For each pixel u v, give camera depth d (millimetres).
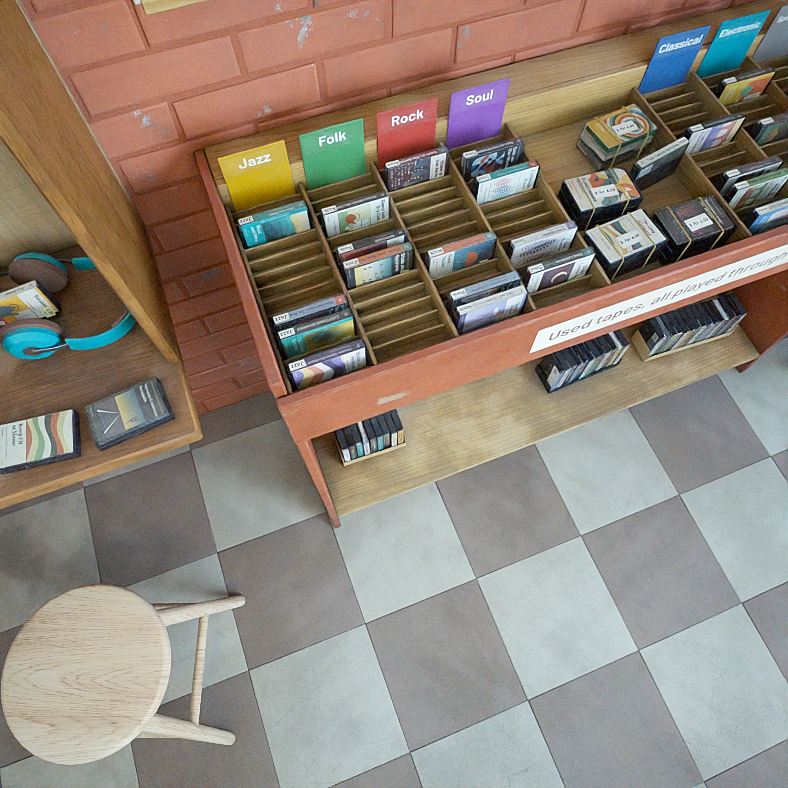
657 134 1020
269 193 945
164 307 921
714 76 1082
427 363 829
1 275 908
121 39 750
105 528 1570
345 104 961
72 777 1338
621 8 991
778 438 1666
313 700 1403
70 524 1574
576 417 1567
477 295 843
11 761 1350
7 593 1502
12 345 838
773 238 898
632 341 1658
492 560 1534
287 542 1554
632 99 1049
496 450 1531
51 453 818
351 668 1431
